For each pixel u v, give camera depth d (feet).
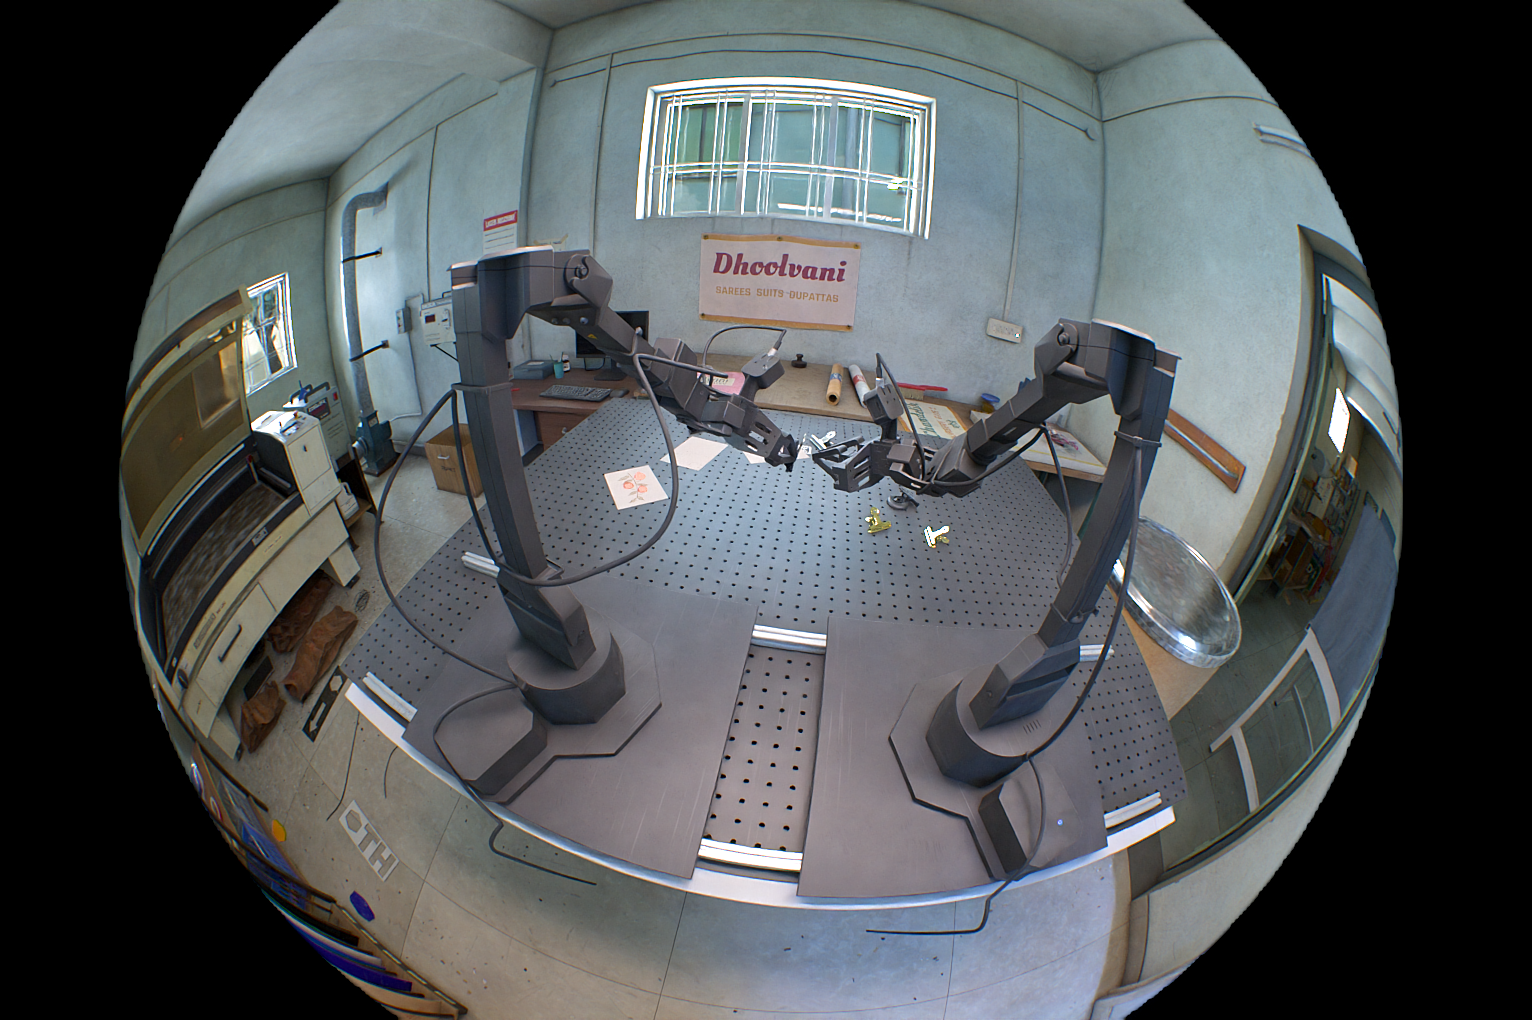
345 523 5.099
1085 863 0.666
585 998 0.982
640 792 1.053
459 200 5.260
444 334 5.998
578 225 5.612
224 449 2.187
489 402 0.766
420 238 5.670
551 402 5.407
